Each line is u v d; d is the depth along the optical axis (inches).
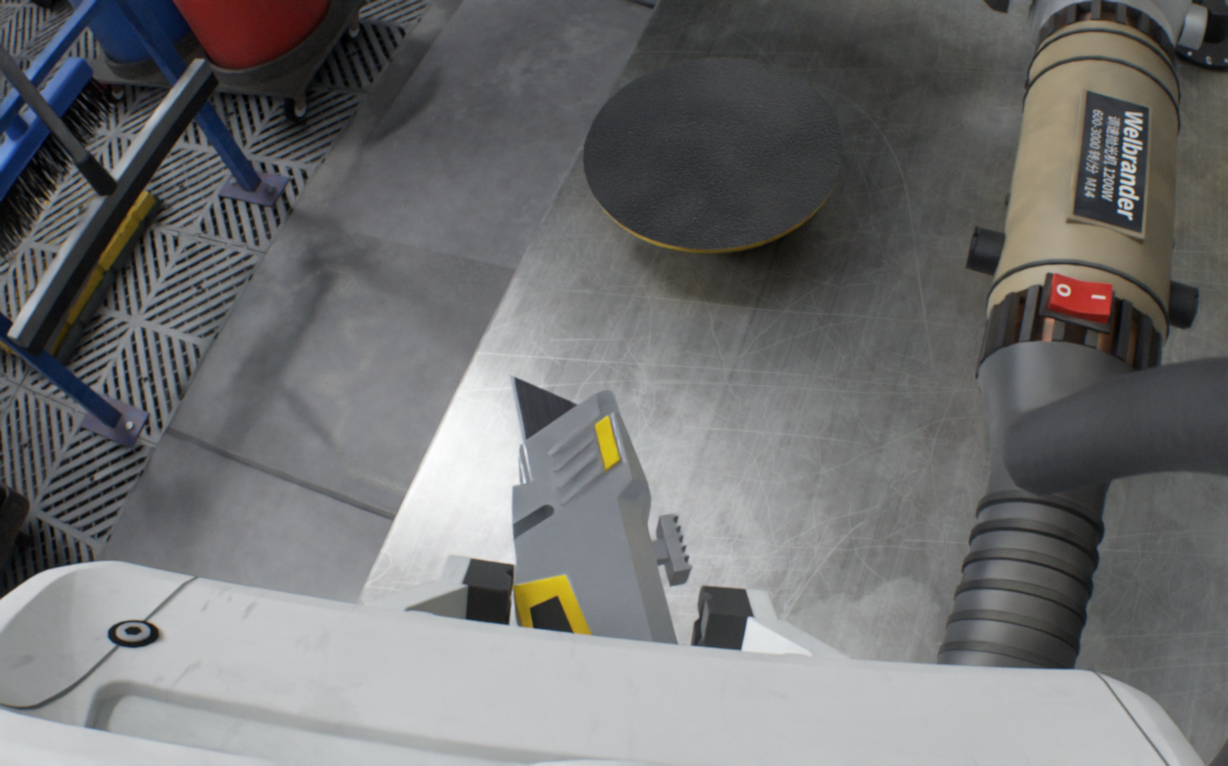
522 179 65.34
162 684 4.85
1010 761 5.19
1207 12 17.77
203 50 69.86
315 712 4.91
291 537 55.52
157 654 5.13
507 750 4.91
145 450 59.83
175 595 5.83
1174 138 14.54
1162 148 14.07
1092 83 14.53
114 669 4.87
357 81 74.42
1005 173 17.74
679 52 20.29
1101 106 14.16
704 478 15.80
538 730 5.10
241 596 6.00
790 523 15.24
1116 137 13.84
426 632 5.97
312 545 55.11
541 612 7.81
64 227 66.01
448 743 4.90
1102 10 15.65
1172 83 14.95
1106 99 14.22
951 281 16.82
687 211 16.98
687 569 8.30
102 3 49.11
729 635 7.69
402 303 62.02
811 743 5.26
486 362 17.36
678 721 5.36
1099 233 13.13
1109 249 12.99
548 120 67.57
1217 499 14.26
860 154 18.37
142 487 58.57
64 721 4.25
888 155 18.28
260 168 69.93
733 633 7.69
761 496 15.52
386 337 60.99
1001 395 13.26
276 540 55.56
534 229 63.21
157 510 57.63
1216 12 17.64
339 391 59.66
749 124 17.73
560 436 8.75
